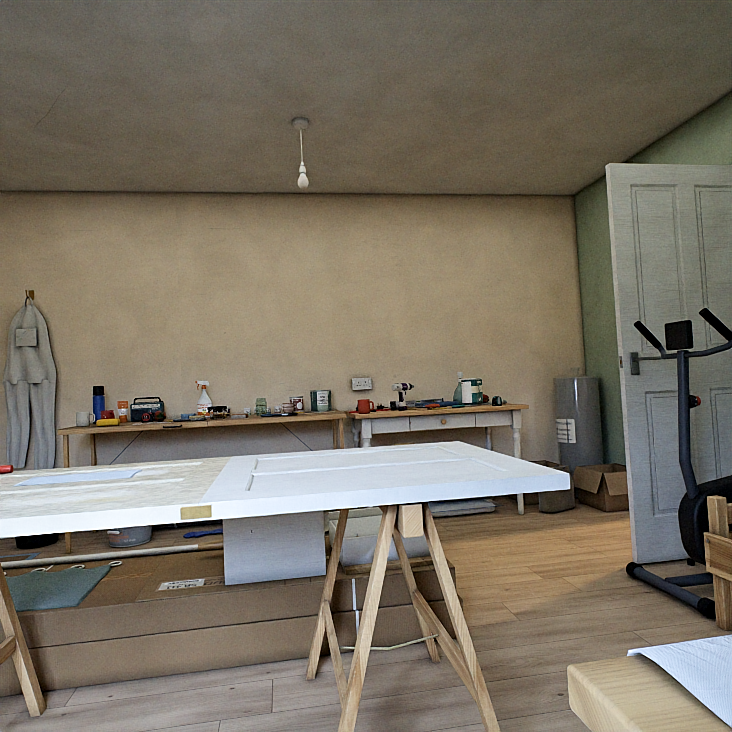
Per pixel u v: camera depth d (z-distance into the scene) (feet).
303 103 9.479
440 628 5.015
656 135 11.469
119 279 13.059
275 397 13.498
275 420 11.584
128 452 12.892
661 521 8.733
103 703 5.487
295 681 5.722
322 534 6.511
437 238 14.372
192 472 4.957
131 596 6.153
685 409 7.559
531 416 14.533
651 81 9.319
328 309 13.819
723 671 0.789
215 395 13.273
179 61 8.108
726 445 8.995
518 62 8.563
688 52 8.519
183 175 12.348
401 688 5.493
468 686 4.234
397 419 11.881
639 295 8.898
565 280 14.889
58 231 12.897
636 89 9.559
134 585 6.506
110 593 6.280
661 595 7.450
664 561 8.769
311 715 5.115
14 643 5.296
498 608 7.289
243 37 7.630
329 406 13.016
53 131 10.033
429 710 5.103
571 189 14.553
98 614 5.895
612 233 8.910
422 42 7.940
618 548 9.530
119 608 5.932
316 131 10.540
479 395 12.934
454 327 14.321
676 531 8.766
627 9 7.438
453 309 14.342
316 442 13.601
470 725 4.851
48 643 5.801
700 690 0.750
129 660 5.907
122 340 12.999
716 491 7.448
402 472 4.504
